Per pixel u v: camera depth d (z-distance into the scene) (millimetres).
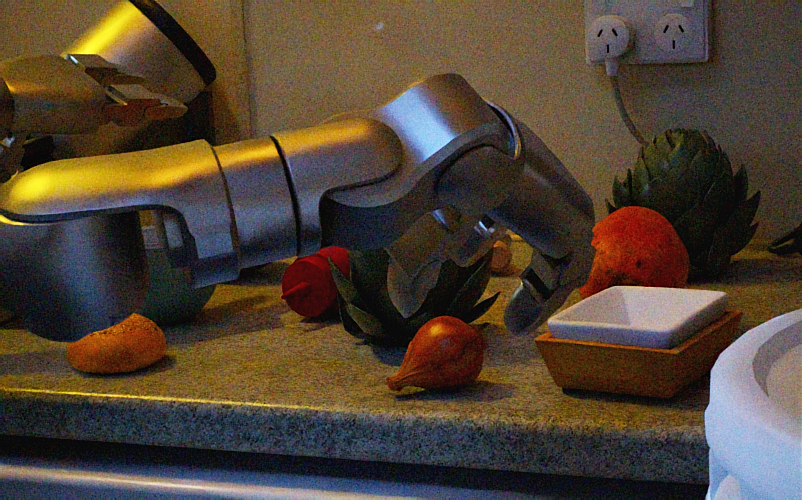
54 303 721
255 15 1662
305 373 1130
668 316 1101
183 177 719
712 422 354
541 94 1567
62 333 738
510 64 1573
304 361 1164
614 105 1543
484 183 777
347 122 754
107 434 1109
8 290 719
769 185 1504
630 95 1535
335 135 745
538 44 1559
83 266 717
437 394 1059
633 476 977
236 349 1210
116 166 728
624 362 1012
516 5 1559
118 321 744
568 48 1549
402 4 1601
